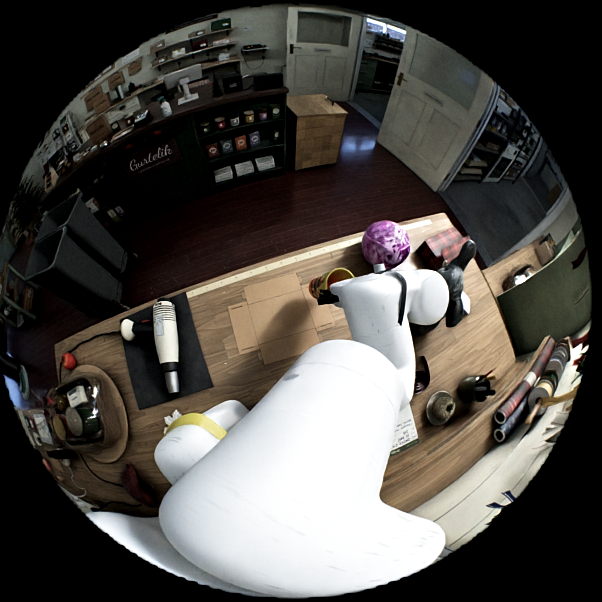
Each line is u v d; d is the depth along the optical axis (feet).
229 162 6.061
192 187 5.893
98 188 4.550
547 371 0.906
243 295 2.302
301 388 0.363
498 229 6.650
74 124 4.319
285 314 2.248
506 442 0.930
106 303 4.547
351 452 0.258
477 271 2.510
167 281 5.515
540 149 5.060
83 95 2.948
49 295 5.252
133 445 1.737
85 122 4.776
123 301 5.298
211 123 4.620
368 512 0.199
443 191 6.975
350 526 0.170
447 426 1.860
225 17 2.954
